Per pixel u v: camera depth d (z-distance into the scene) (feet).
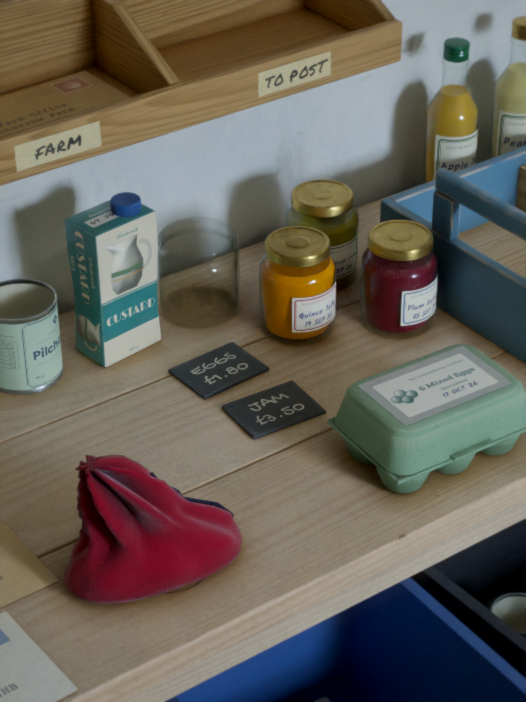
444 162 6.029
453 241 5.428
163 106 4.838
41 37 5.049
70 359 5.364
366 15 5.336
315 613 4.695
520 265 5.751
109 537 4.345
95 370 5.310
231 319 5.558
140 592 4.364
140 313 5.331
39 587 4.443
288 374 5.284
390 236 5.358
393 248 5.291
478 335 5.467
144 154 5.551
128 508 4.329
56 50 5.103
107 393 5.203
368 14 5.326
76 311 5.318
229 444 4.977
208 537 4.418
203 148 5.692
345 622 6.958
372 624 6.796
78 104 4.963
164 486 4.336
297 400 5.140
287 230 5.399
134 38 4.947
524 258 5.790
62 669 4.194
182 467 4.884
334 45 5.122
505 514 5.034
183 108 4.885
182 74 5.160
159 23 5.285
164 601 4.401
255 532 4.635
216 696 6.728
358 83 5.982
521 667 6.366
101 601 4.356
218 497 4.766
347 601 4.760
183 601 4.401
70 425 5.063
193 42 5.366
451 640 6.347
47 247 5.490
